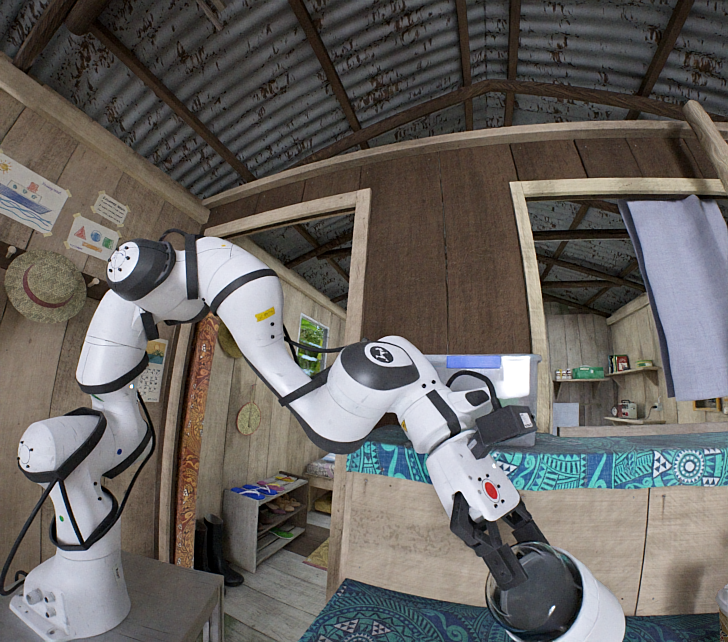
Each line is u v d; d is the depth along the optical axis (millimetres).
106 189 1029
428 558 497
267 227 1379
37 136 714
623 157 810
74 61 708
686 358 634
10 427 678
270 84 1127
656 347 2081
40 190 765
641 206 788
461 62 1156
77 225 925
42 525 710
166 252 377
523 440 595
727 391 547
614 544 377
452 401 343
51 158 782
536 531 257
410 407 354
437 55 1134
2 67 514
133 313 417
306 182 1344
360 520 569
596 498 416
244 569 1478
